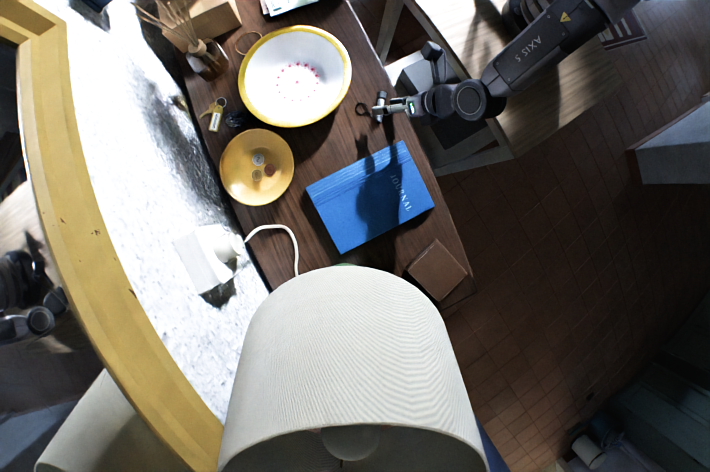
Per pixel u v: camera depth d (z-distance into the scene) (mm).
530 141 609
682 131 1190
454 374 174
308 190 504
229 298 390
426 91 397
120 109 266
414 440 251
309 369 139
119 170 243
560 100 607
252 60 443
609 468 1394
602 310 1610
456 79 1082
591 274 1558
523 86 282
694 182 1021
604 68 613
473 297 1472
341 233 518
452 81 1081
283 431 103
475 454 151
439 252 542
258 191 506
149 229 269
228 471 133
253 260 550
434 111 390
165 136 371
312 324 181
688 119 1350
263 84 476
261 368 154
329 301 207
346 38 495
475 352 1514
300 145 511
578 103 614
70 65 175
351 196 513
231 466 142
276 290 261
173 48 488
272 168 502
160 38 428
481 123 1113
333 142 517
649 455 1219
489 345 1519
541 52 228
